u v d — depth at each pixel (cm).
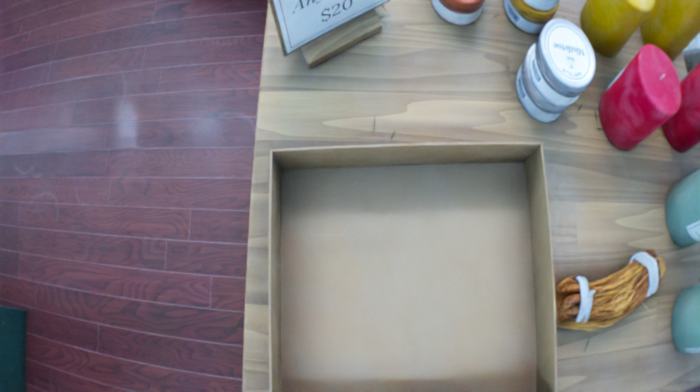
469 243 42.2
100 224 129.0
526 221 42.2
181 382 118.1
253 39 138.4
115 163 132.9
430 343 40.5
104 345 121.1
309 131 45.5
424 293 41.5
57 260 127.4
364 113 45.6
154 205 129.1
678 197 38.6
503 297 40.9
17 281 126.8
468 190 43.2
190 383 118.0
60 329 122.6
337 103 46.0
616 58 45.6
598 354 39.1
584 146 43.6
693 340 34.2
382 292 41.7
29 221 131.0
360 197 43.7
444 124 44.9
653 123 35.9
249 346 41.5
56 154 135.4
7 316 112.6
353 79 46.4
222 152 131.2
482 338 40.3
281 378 40.5
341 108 45.8
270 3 37.8
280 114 46.1
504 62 46.0
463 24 46.8
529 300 40.7
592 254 41.2
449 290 41.4
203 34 140.2
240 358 118.9
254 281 42.8
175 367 119.0
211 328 120.9
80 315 123.3
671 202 40.1
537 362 39.0
